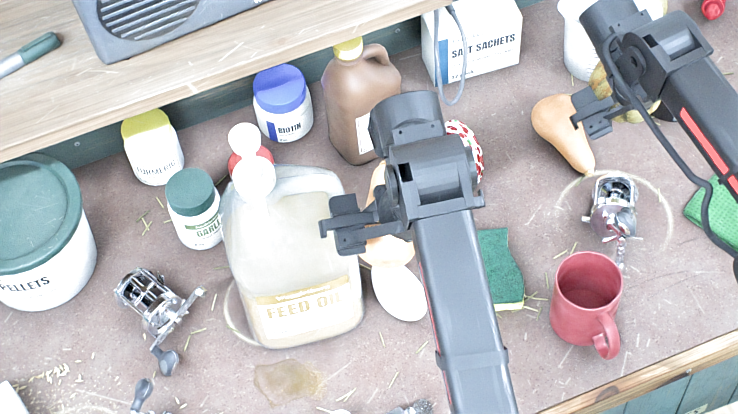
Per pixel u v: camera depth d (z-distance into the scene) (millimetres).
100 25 1205
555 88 1664
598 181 1520
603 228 1493
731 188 1156
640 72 1203
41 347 1489
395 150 983
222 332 1486
